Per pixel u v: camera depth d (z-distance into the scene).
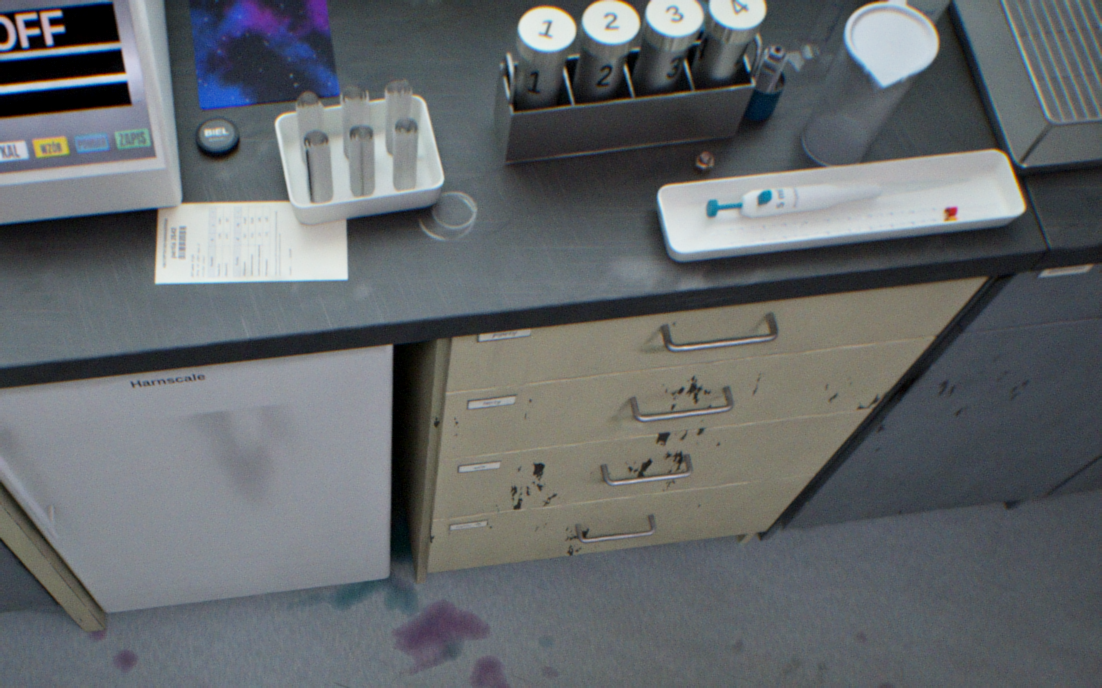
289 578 1.846
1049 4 1.212
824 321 1.238
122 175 1.053
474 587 1.961
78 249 1.105
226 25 1.193
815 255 1.112
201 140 1.137
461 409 1.319
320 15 1.198
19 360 1.065
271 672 1.909
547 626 1.940
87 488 1.424
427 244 1.111
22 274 1.095
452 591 1.958
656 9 1.029
